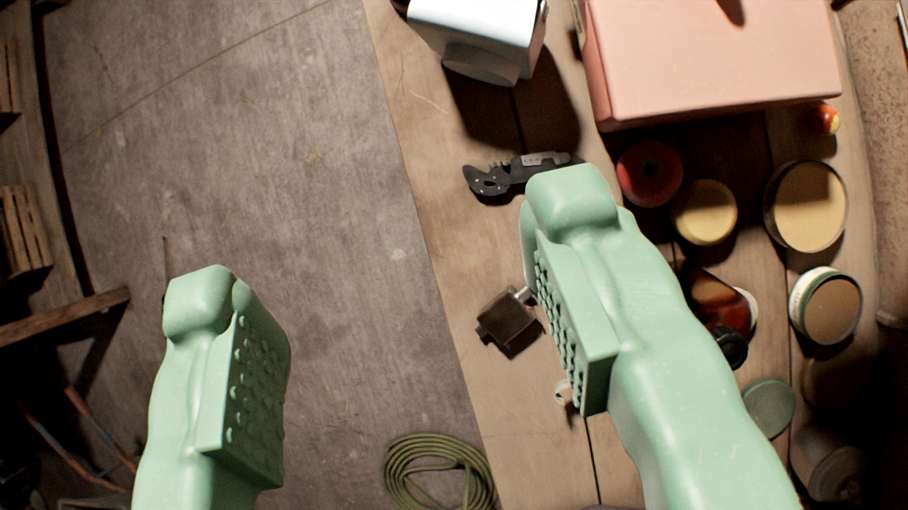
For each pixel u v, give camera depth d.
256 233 1.540
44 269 1.542
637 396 0.059
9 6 1.335
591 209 0.076
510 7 0.333
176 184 1.567
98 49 1.526
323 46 1.367
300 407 1.657
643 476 0.061
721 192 0.418
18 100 1.387
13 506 2.298
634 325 0.066
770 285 0.461
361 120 1.395
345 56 1.362
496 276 0.515
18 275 1.389
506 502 0.576
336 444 1.663
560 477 0.554
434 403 1.548
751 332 0.476
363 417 1.613
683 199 0.431
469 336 0.535
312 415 1.655
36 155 1.434
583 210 0.076
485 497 1.583
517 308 0.488
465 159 0.495
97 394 1.925
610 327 0.065
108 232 1.686
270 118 1.447
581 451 0.541
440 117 0.491
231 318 0.081
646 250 0.076
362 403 1.600
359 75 1.367
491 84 0.474
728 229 0.424
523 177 0.474
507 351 0.531
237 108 1.461
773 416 0.477
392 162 1.405
